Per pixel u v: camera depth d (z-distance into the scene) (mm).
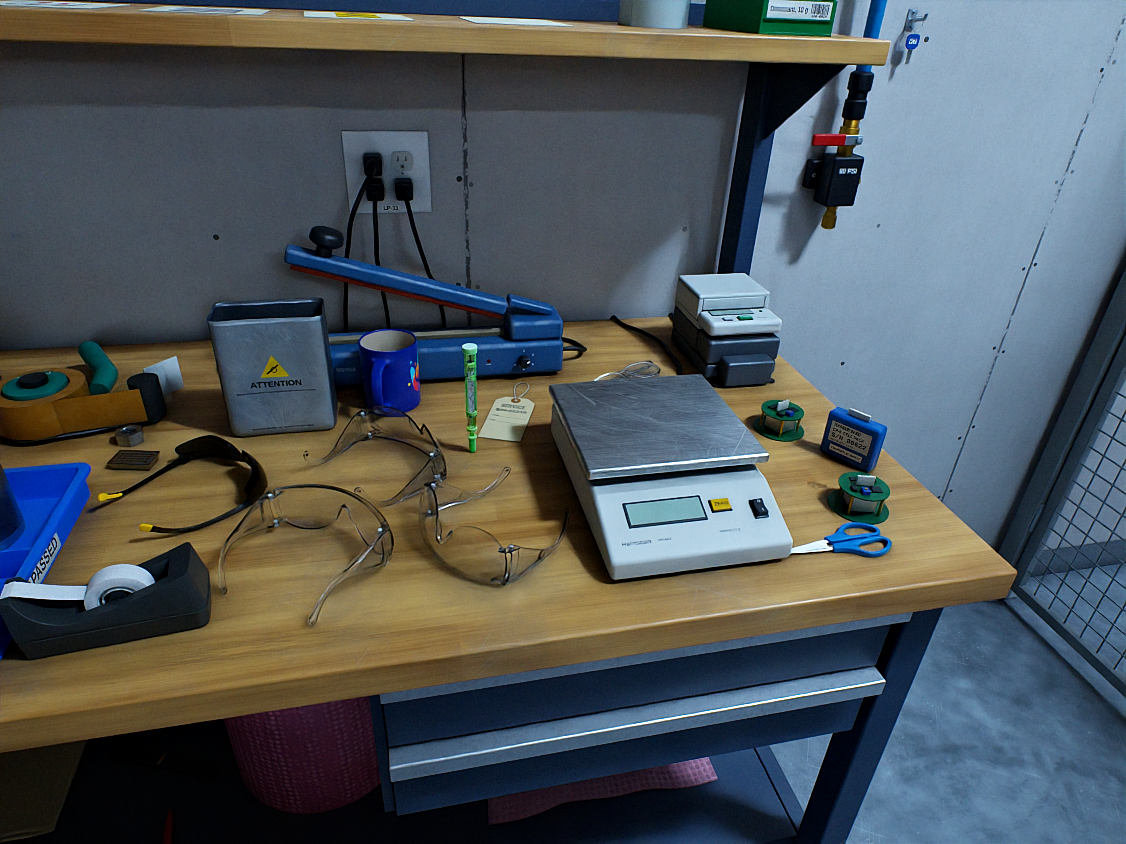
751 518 806
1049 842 1463
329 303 1278
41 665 648
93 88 1046
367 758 1181
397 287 1070
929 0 1247
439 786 831
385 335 1069
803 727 937
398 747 784
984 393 1740
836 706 930
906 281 1528
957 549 840
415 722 767
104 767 1244
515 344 1133
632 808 1220
